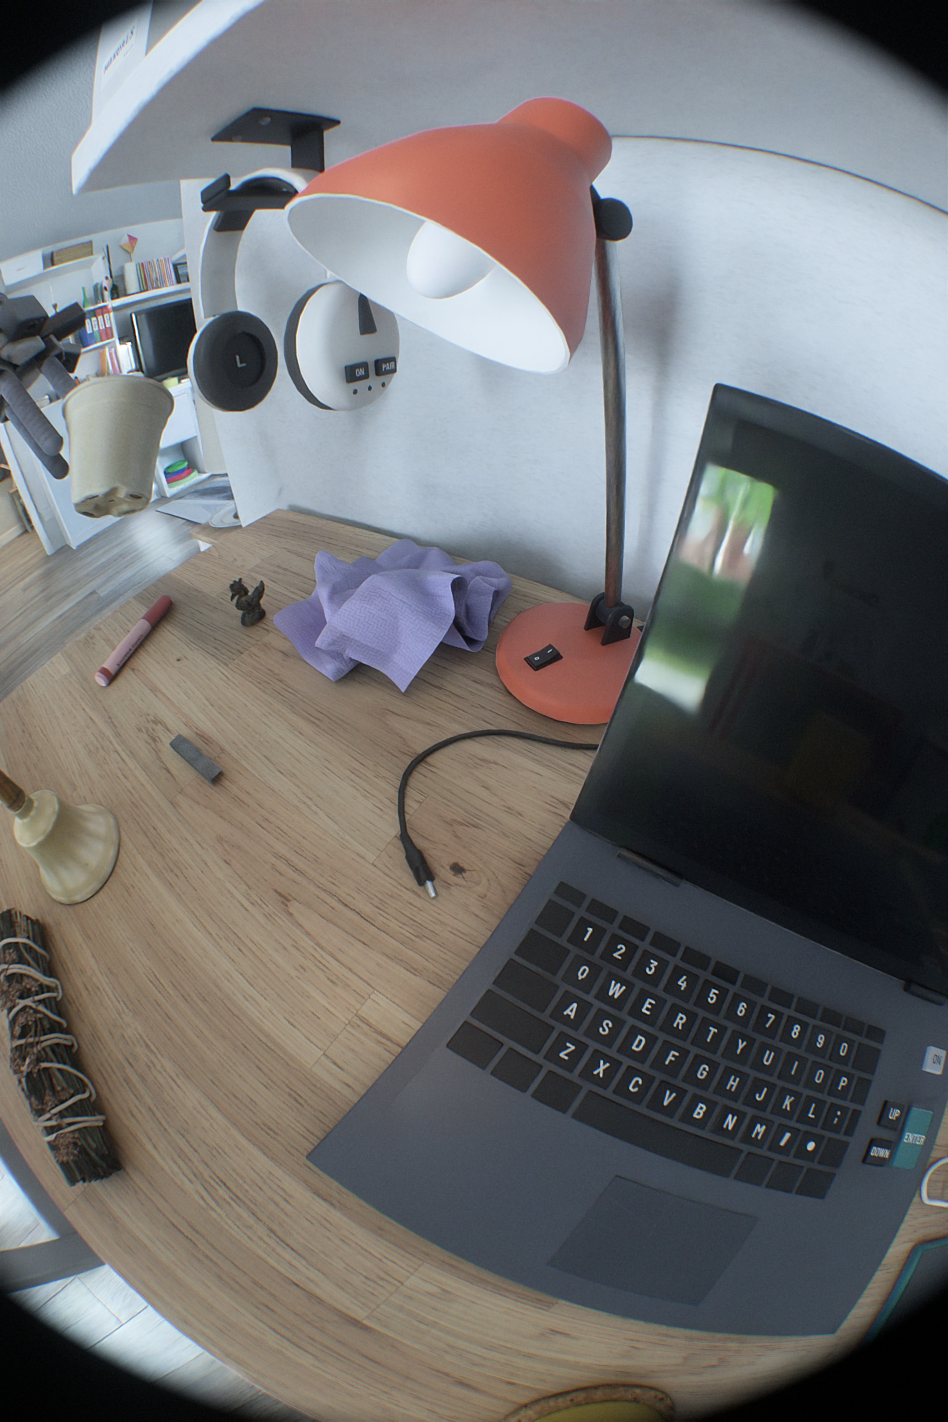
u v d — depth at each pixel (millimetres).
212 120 81
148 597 455
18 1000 128
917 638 115
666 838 216
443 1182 120
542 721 326
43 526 2198
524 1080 156
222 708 334
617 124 124
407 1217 106
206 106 66
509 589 403
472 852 257
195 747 297
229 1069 160
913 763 129
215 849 251
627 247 213
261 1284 68
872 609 123
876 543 114
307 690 347
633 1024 172
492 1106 148
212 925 216
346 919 227
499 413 369
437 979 205
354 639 315
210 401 260
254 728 320
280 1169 124
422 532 519
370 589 311
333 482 542
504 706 336
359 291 165
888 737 134
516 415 362
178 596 451
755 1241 73
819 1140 106
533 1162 127
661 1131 131
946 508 92
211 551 522
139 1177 99
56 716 323
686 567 161
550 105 72
